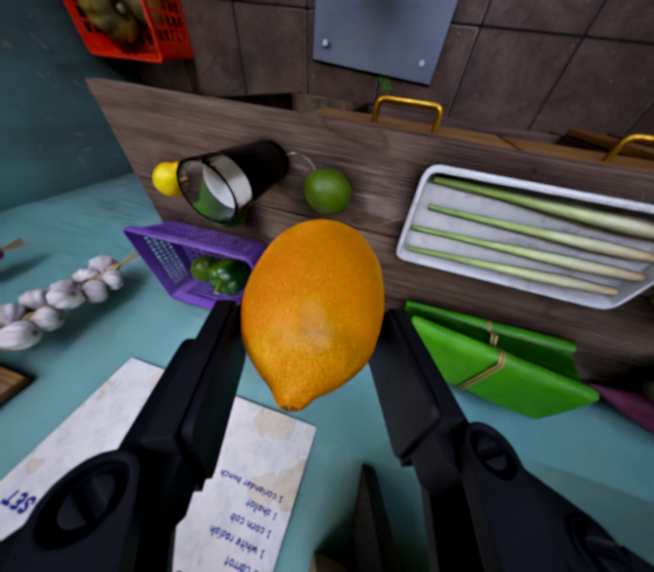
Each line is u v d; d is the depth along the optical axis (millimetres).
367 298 64
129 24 858
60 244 692
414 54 746
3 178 766
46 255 652
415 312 410
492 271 352
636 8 588
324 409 431
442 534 50
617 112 715
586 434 448
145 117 347
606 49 643
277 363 54
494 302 396
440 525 51
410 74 781
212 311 62
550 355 374
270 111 292
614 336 373
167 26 808
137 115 349
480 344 351
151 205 919
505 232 307
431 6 670
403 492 356
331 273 60
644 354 380
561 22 634
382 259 402
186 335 514
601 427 461
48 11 765
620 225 250
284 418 409
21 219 763
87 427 370
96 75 918
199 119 325
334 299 57
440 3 662
